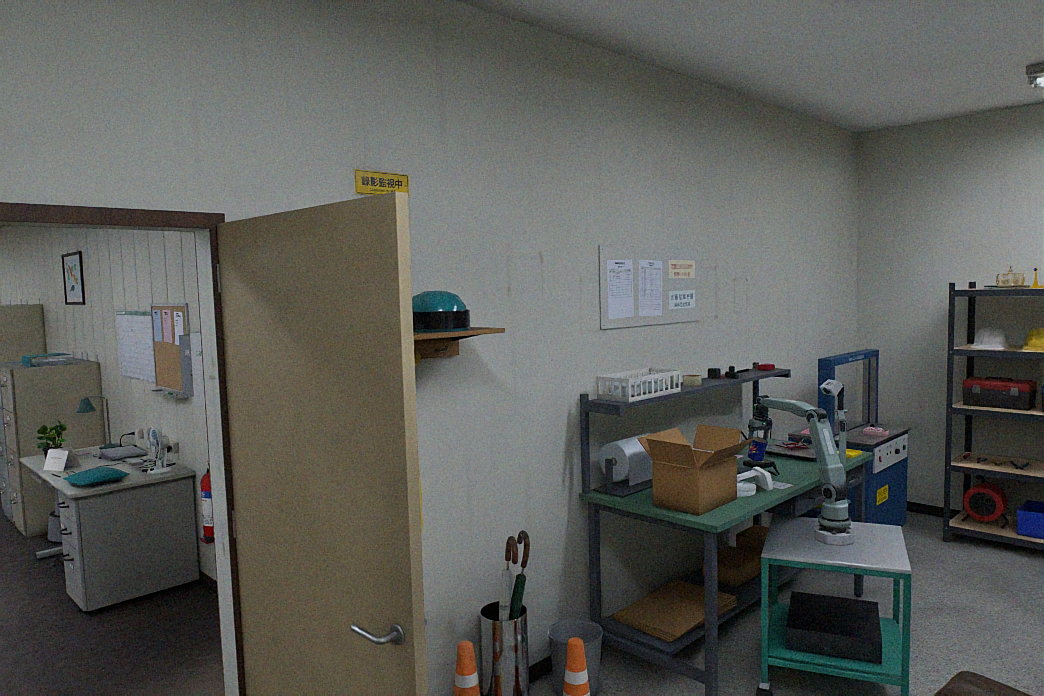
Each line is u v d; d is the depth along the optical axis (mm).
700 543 4407
